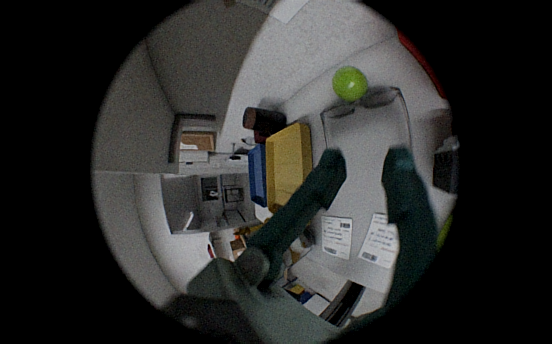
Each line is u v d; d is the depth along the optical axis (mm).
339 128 166
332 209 181
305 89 227
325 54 118
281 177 326
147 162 126
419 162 51
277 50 122
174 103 197
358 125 133
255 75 189
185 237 1011
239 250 1104
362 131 129
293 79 207
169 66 80
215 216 5473
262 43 104
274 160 359
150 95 88
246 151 1111
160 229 787
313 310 532
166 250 744
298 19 53
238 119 409
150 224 691
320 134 206
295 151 269
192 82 156
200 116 312
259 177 475
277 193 347
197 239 1128
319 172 68
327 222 186
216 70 148
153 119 128
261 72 181
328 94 174
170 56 60
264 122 268
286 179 304
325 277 881
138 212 588
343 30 52
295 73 186
